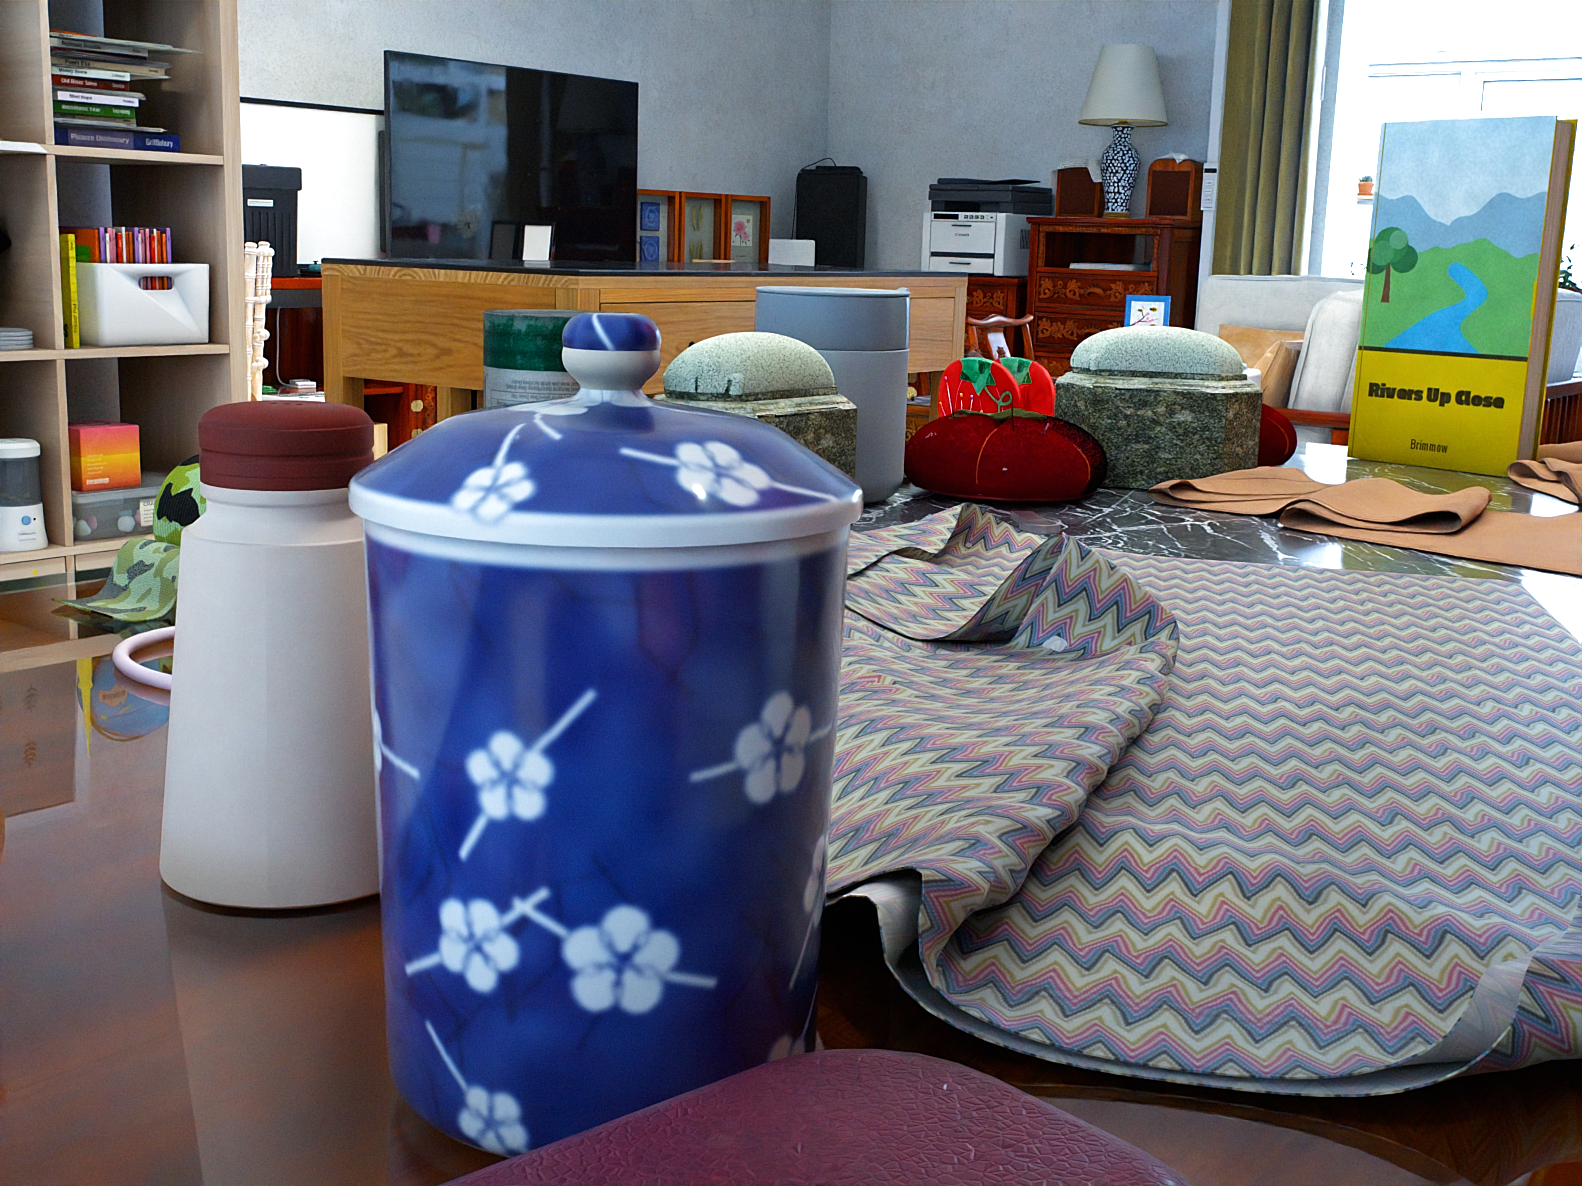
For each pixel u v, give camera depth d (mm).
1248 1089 319
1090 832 441
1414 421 1290
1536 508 1089
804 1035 303
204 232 3368
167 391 3514
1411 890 415
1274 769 512
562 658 263
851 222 7812
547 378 817
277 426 382
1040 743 468
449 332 3360
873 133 8102
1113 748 486
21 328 3154
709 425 283
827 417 901
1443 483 1197
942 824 404
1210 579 806
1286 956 377
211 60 3285
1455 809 482
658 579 262
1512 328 1226
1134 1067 326
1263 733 550
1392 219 1293
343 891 395
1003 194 7272
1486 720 574
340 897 394
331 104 6070
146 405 3566
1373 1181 305
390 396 6031
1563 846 456
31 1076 326
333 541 388
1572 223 10238
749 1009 287
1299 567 846
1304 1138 319
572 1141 196
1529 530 977
